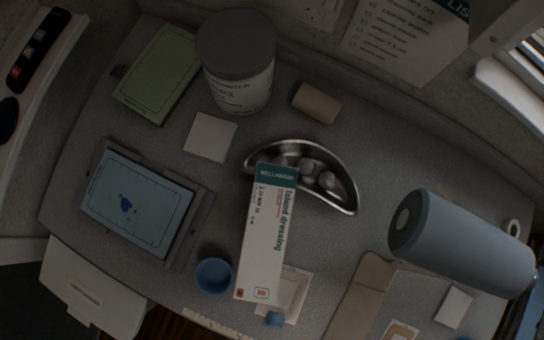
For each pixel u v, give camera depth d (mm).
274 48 375
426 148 533
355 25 388
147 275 480
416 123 530
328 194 510
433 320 477
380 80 492
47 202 492
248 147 523
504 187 526
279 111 535
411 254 314
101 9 460
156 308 1280
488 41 199
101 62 545
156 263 468
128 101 508
